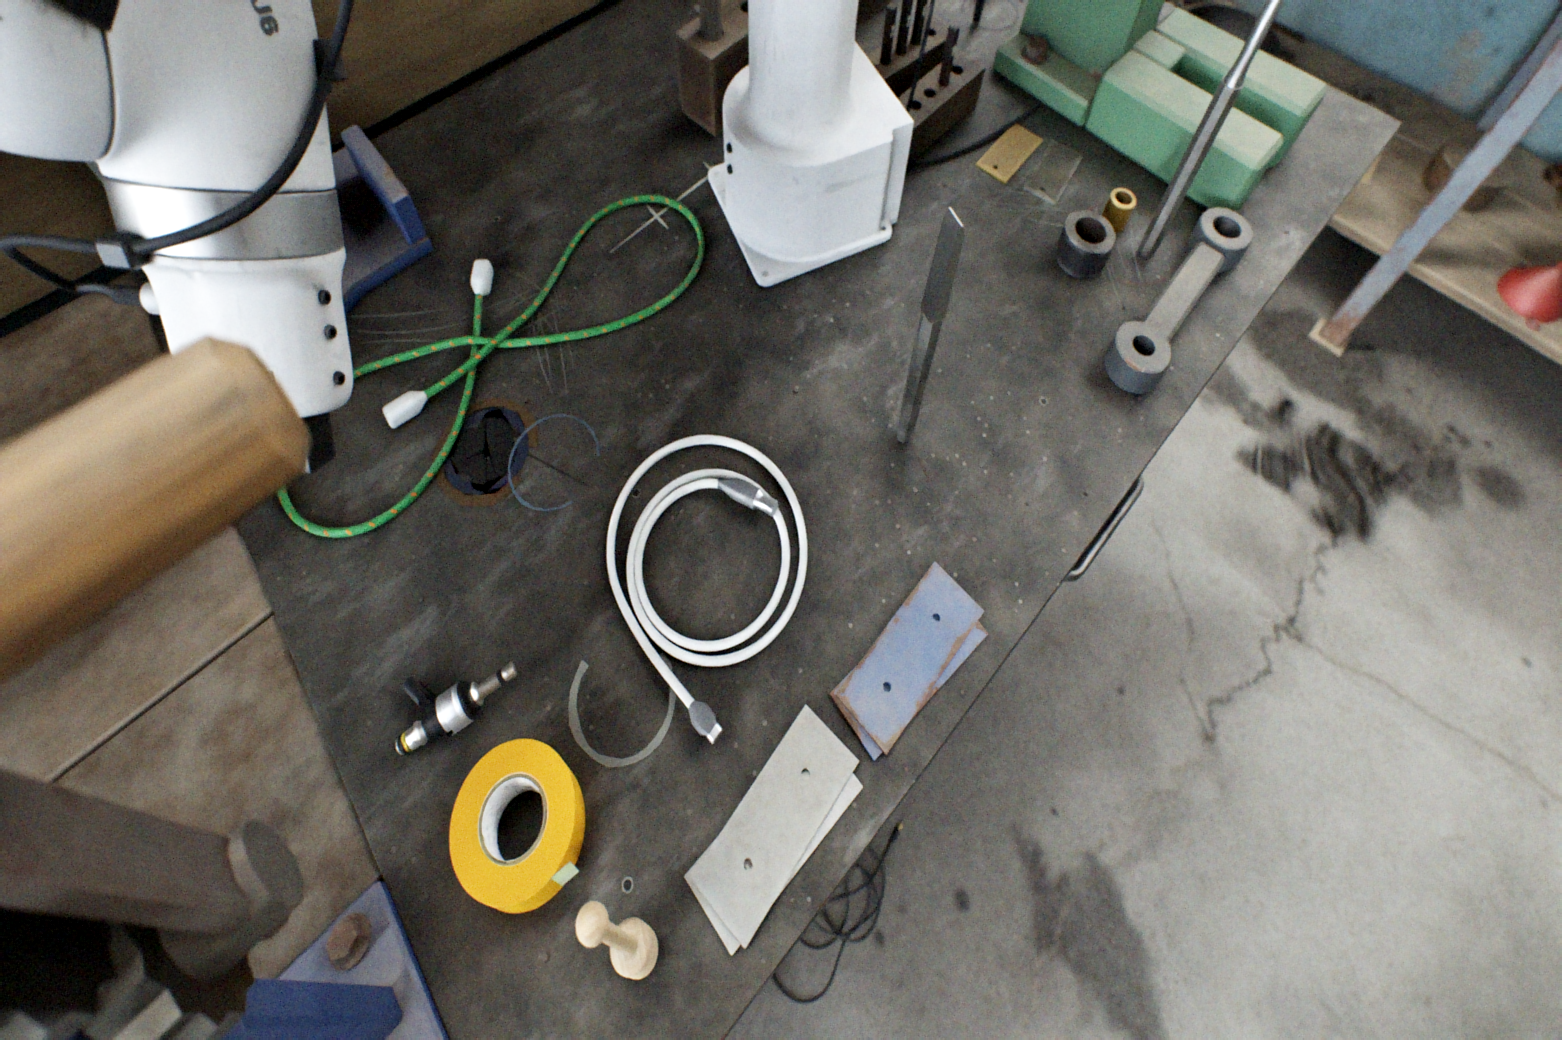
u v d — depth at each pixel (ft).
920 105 1.920
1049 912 3.706
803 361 1.618
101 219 1.699
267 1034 0.747
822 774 1.182
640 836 1.150
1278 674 4.301
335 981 1.038
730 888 1.102
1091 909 3.712
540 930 1.087
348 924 1.045
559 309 1.698
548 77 2.154
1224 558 4.671
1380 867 3.807
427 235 1.825
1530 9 5.245
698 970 1.062
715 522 1.423
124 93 0.719
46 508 0.334
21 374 1.622
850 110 1.625
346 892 1.122
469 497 1.452
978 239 1.808
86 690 1.279
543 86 2.132
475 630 1.317
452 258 1.784
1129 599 4.537
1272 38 5.817
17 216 1.593
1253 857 3.827
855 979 3.571
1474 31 5.551
